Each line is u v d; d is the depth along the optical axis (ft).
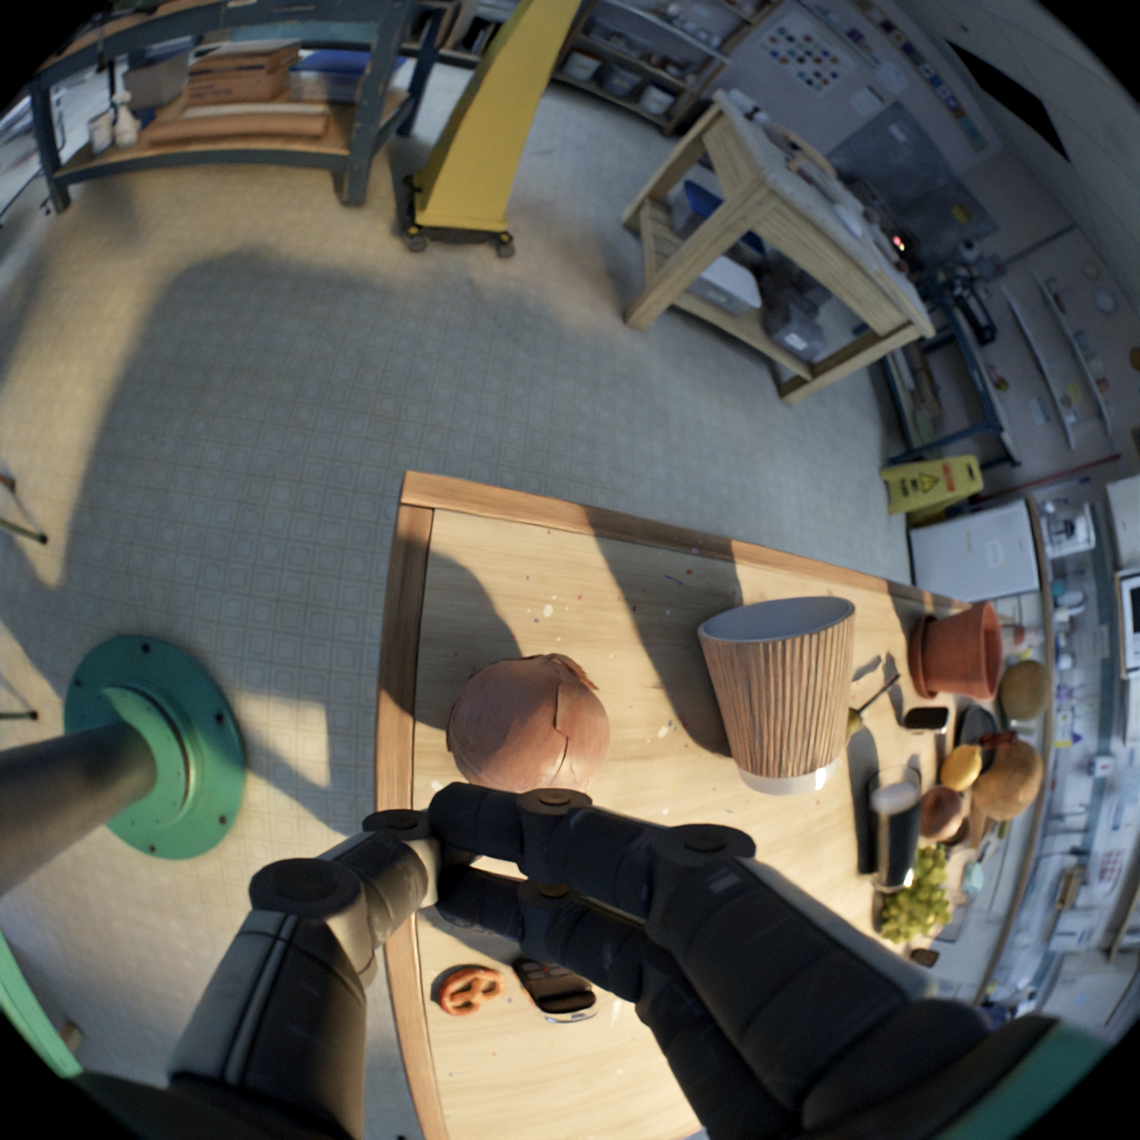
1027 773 1.331
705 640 0.827
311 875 0.175
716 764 0.927
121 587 2.265
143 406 2.496
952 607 1.813
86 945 1.048
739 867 0.166
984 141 4.412
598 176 5.657
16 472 1.689
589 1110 0.559
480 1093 0.492
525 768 0.514
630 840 0.215
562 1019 0.464
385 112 3.186
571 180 5.329
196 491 2.695
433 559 0.747
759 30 4.326
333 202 3.580
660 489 4.682
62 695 1.786
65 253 1.803
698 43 4.601
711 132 3.600
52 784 0.797
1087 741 3.991
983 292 6.570
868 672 1.280
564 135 5.647
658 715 0.883
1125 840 2.183
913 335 4.145
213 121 1.948
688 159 4.187
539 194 4.946
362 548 3.267
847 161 7.436
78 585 2.040
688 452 4.988
